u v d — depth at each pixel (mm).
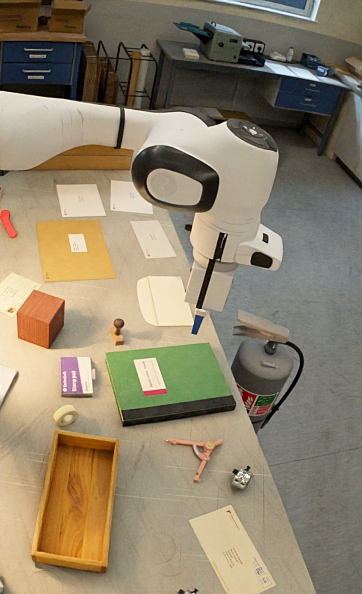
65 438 1115
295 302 2950
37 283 1516
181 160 592
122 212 1886
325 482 2082
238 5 3998
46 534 961
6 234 1664
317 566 1778
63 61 3386
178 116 668
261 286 2997
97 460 1118
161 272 1670
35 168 1993
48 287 1515
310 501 2000
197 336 1487
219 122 4794
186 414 1256
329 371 2587
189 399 1281
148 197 628
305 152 4678
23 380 1250
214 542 1030
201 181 595
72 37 3261
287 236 3467
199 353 1404
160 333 1467
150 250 1743
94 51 3700
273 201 3799
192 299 742
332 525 1927
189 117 668
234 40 3739
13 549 927
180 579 954
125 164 2106
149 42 4121
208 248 673
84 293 1527
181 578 956
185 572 968
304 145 4811
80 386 1252
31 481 1054
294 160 4472
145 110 701
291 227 3568
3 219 1707
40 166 1994
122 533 1009
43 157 660
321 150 4655
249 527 1072
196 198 613
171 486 1117
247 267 3108
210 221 651
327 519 1946
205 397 1295
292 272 3165
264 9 4070
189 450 1198
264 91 4345
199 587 947
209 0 3914
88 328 1426
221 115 4438
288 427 2273
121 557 968
